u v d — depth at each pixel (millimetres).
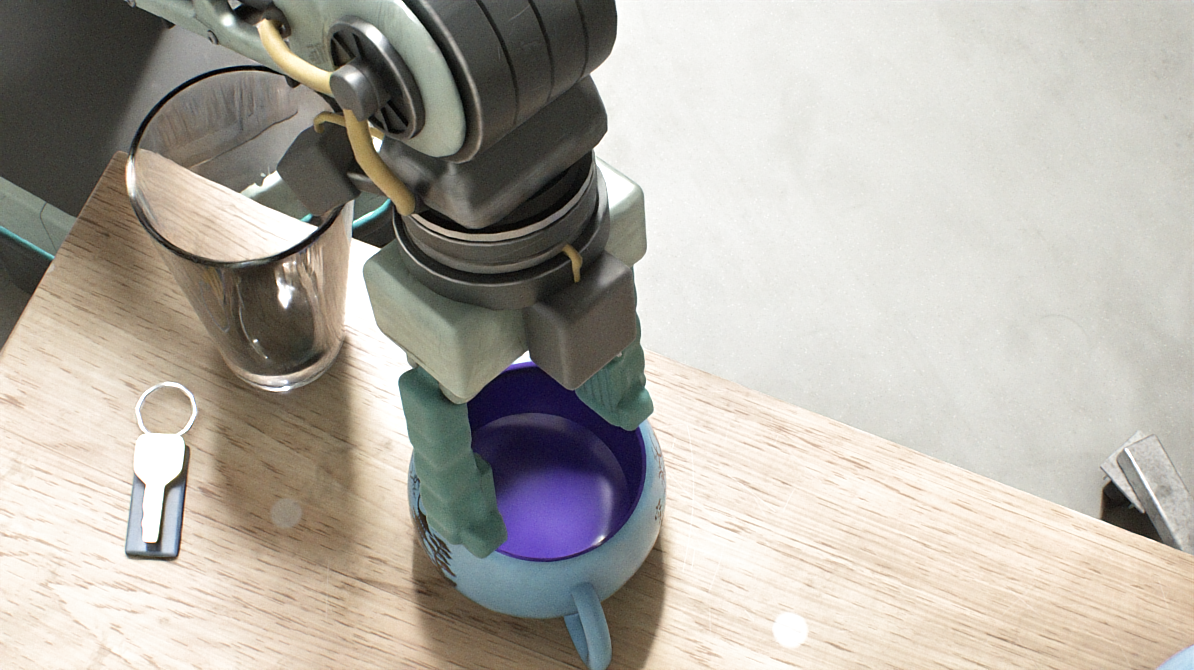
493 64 406
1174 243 1629
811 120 1660
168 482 670
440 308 484
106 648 645
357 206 1346
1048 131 1679
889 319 1564
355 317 720
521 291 479
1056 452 1514
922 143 1659
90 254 725
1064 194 1645
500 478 685
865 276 1583
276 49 452
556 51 420
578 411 693
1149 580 691
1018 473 1502
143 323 711
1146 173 1665
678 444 705
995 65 1711
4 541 662
